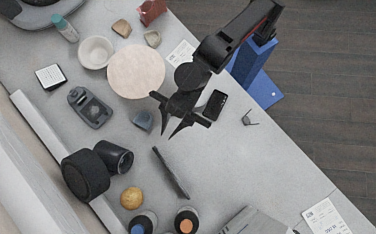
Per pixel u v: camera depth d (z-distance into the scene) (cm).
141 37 114.4
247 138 104.9
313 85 192.8
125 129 106.9
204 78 65.5
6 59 114.0
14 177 61.7
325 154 183.2
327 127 186.7
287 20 203.1
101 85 110.7
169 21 115.5
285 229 57.4
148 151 104.9
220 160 103.6
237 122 106.3
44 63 113.2
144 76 97.9
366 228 97.7
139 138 106.0
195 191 101.6
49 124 107.0
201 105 108.0
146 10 105.5
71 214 68.3
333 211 98.9
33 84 111.5
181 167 103.4
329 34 200.0
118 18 116.4
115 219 96.6
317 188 100.7
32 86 111.3
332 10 203.7
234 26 71.2
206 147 104.7
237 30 70.7
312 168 102.1
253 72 148.4
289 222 98.6
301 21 202.6
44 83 107.5
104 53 112.5
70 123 107.9
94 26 115.9
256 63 132.9
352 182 179.3
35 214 60.0
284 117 188.8
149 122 103.9
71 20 116.8
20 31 116.3
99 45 111.5
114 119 107.8
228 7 206.4
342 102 189.8
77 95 104.7
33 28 112.1
